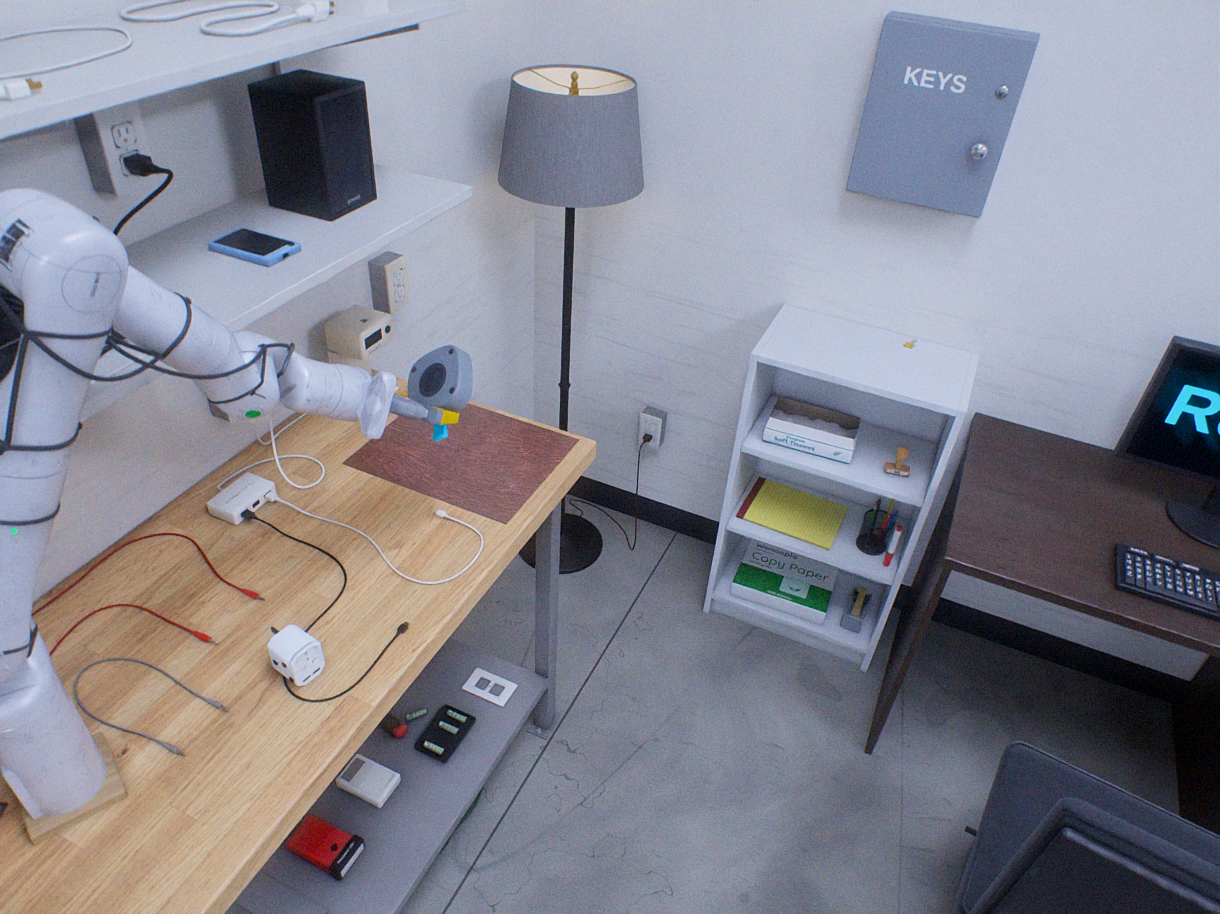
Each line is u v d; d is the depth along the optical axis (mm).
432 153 1880
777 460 2160
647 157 2175
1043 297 1952
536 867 1924
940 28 1668
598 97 1795
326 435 1663
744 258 2215
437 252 2020
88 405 925
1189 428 1758
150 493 1443
